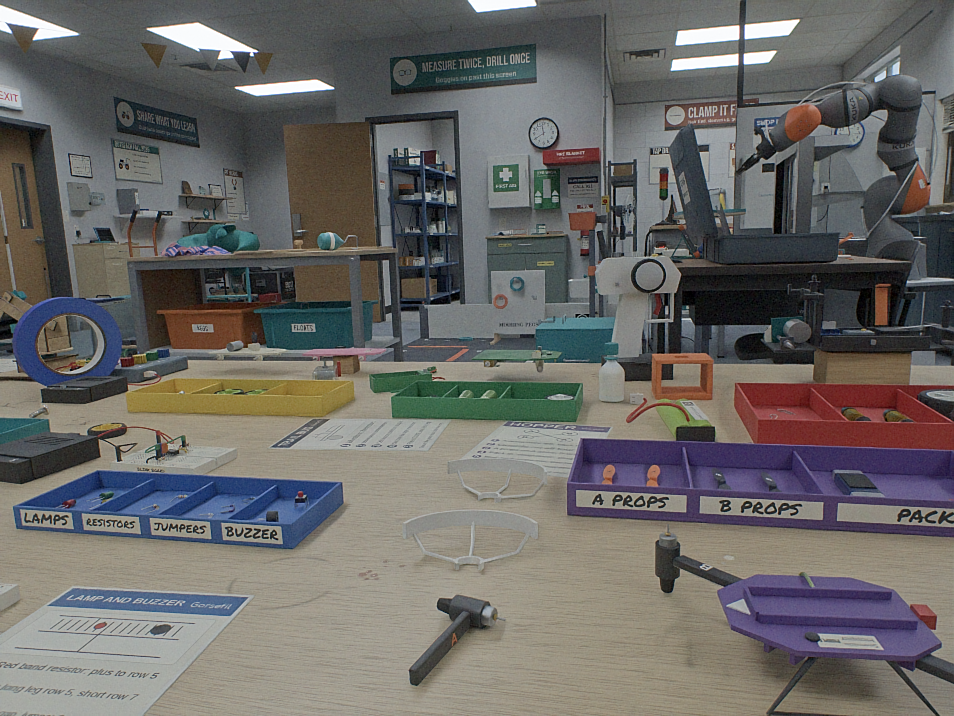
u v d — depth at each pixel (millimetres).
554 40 6706
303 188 7337
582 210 6927
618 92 9550
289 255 2405
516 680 285
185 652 311
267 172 10905
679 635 313
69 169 7574
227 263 2468
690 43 7643
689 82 9329
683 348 5195
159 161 8976
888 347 752
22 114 6994
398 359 2801
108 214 8133
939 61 6018
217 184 10218
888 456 498
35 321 881
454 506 474
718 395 773
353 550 411
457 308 6040
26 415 788
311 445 628
